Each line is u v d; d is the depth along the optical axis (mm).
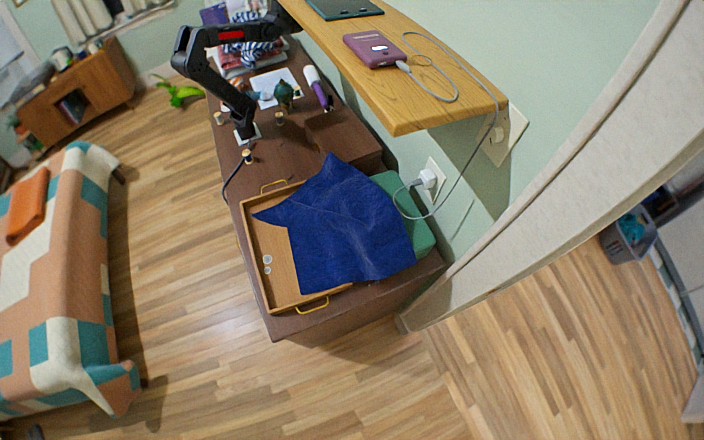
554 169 313
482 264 574
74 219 1128
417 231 655
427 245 641
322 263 694
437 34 434
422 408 1267
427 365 1369
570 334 1418
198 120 2132
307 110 951
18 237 939
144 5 1617
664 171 182
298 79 1038
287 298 657
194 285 1520
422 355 1393
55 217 1031
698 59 95
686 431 927
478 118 446
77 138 2116
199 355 1345
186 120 2137
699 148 147
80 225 1166
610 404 1180
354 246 678
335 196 705
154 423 1140
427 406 1271
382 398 1292
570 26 216
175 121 2138
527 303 1516
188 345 1365
